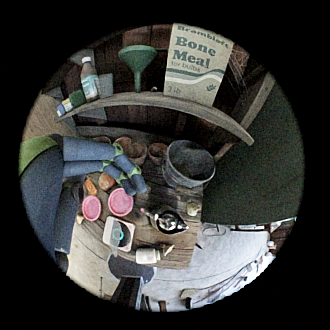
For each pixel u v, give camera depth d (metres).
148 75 0.171
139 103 0.116
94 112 0.240
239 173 0.198
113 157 0.070
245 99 0.089
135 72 0.094
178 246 0.214
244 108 0.104
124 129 0.375
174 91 0.120
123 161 0.078
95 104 0.118
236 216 0.148
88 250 0.403
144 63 0.073
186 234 0.246
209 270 0.390
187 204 0.324
